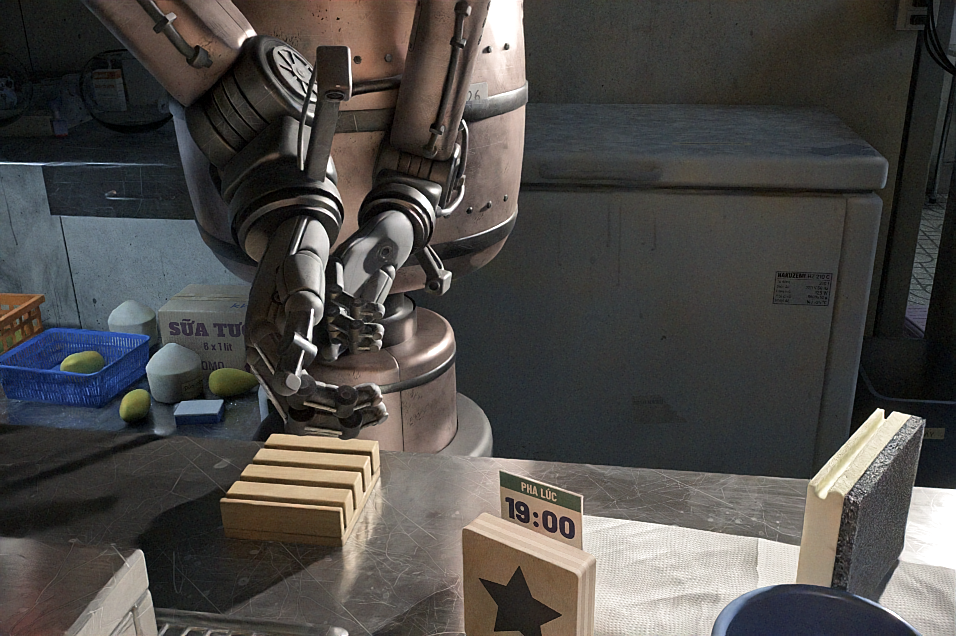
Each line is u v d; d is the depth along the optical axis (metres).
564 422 1.852
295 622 0.482
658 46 2.181
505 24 0.899
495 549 0.469
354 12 0.806
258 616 0.523
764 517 0.605
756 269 1.674
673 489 0.638
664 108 2.094
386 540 0.589
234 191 0.533
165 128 1.969
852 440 0.514
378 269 0.749
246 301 2.350
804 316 1.691
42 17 2.406
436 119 0.773
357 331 0.673
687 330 1.738
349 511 0.590
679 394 1.788
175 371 2.200
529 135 1.818
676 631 0.503
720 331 1.728
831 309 1.678
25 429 0.737
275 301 0.469
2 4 2.411
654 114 2.021
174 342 2.333
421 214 0.766
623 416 1.825
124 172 1.834
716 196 1.638
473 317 1.801
